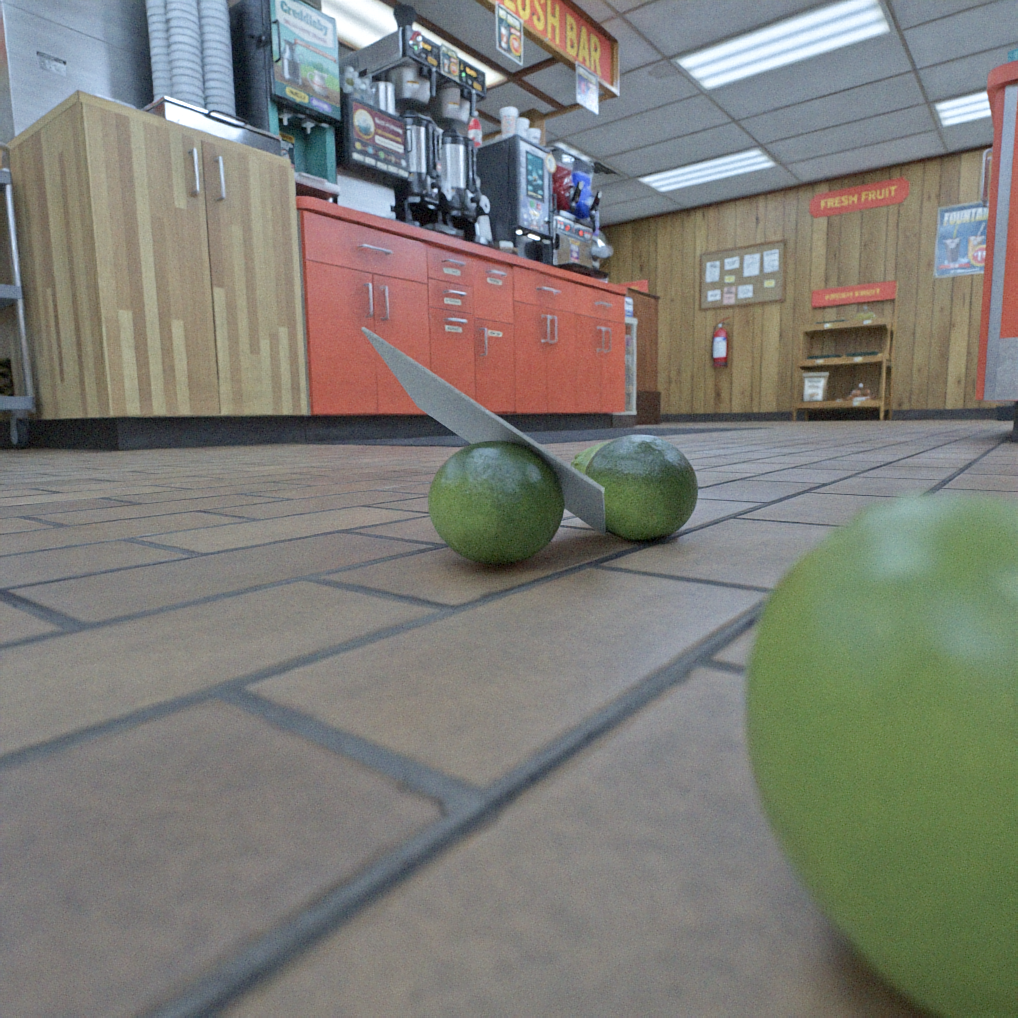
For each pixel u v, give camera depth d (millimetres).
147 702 192
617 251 8107
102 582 339
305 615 275
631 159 6084
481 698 191
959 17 3970
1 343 2456
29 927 106
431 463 1216
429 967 97
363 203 2885
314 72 2563
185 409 2146
